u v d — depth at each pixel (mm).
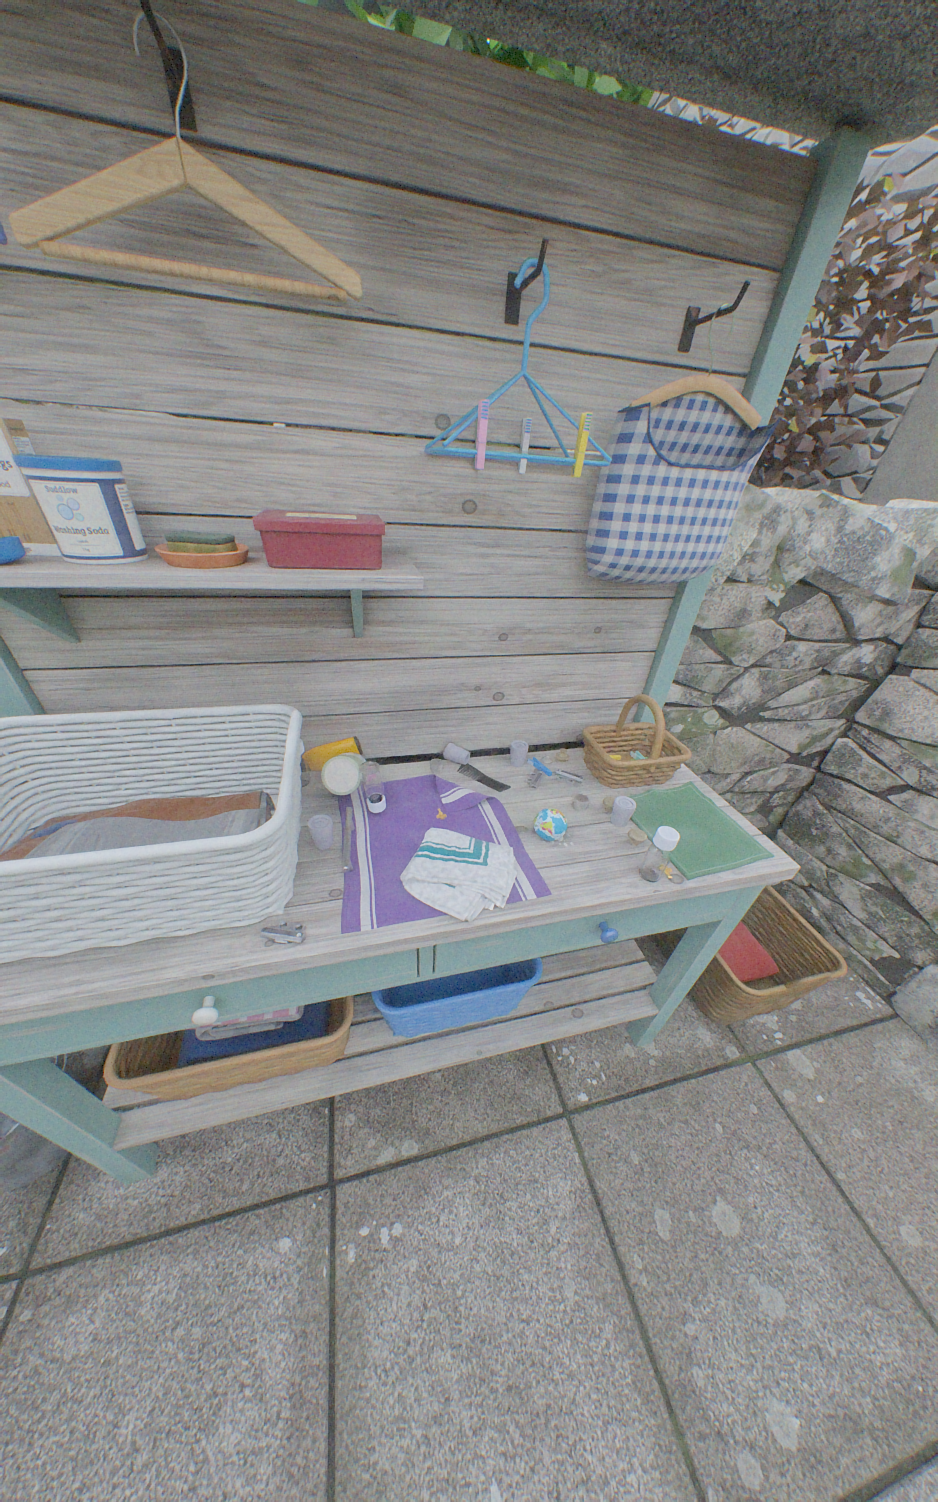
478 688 966
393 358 617
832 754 1524
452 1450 731
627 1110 1141
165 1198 955
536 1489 707
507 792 935
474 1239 933
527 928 736
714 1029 1325
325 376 612
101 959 578
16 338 527
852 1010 1400
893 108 547
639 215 592
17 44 422
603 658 998
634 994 1175
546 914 687
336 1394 769
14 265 497
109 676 773
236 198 462
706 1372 811
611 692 1061
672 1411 780
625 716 1014
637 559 737
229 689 836
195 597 736
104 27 428
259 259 536
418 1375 789
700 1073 1232
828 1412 783
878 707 1382
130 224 499
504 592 853
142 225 501
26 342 531
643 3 445
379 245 552
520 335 635
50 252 455
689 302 659
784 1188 1032
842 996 1437
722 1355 828
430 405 658
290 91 473
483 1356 811
